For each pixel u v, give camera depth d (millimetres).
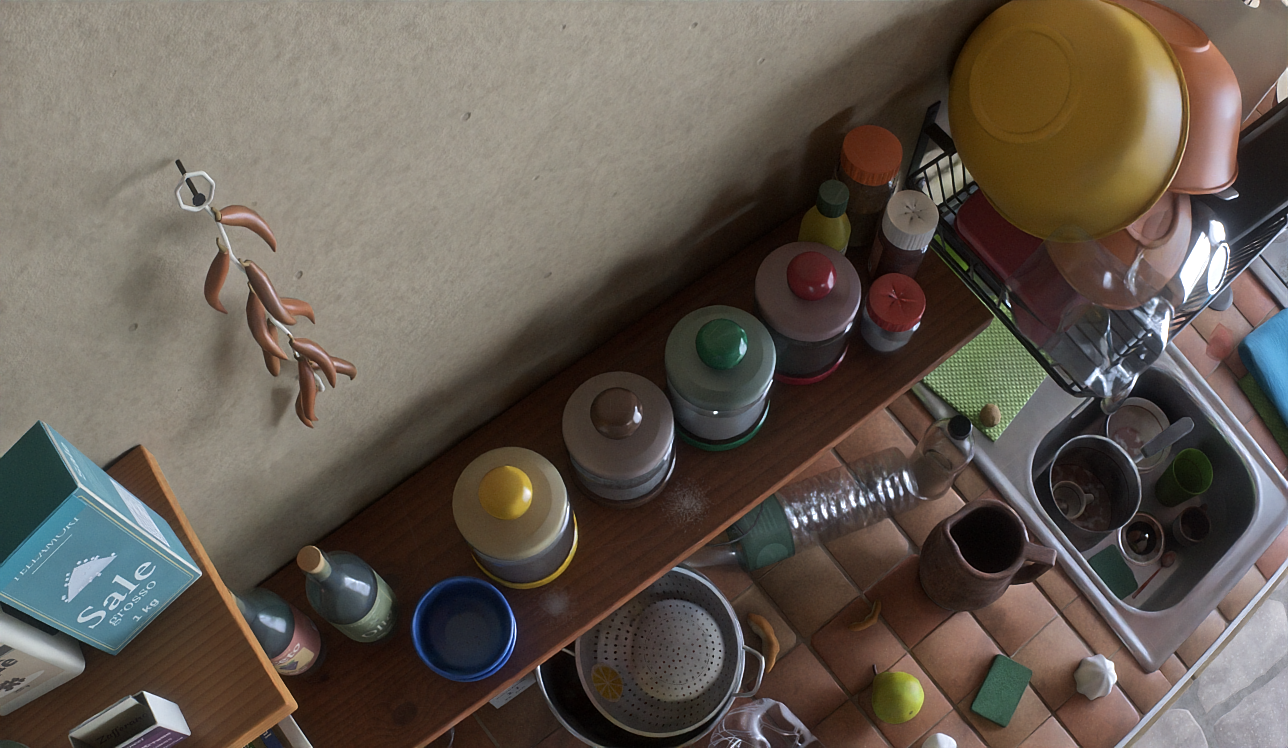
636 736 1433
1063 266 1025
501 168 715
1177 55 933
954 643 1502
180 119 489
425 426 940
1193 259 1082
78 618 552
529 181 749
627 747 1392
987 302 1176
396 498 982
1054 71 902
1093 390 1013
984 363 1652
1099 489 1731
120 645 609
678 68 754
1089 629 1507
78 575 525
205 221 560
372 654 930
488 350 907
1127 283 1013
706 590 1428
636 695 1451
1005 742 1450
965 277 1187
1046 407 1630
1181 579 1648
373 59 554
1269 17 1008
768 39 797
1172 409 1698
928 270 1070
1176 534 1672
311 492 891
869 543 1556
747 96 848
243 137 532
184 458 720
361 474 928
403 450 947
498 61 625
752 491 987
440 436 974
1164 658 1484
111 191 491
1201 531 1680
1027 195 949
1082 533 1602
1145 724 1487
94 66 424
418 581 954
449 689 920
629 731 1379
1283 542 1552
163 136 490
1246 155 1045
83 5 392
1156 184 921
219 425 721
